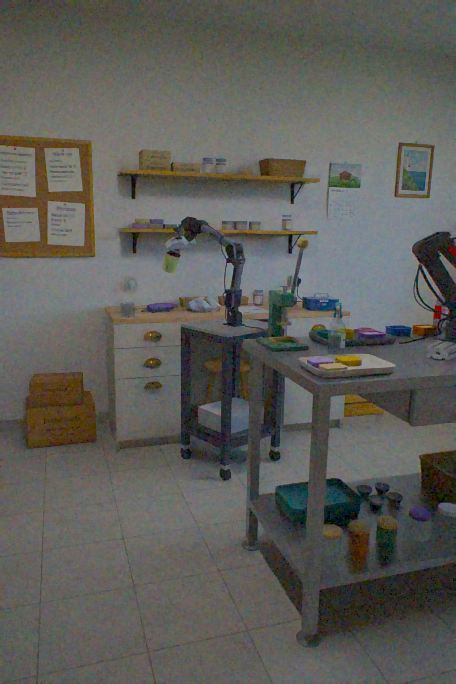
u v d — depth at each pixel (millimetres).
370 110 3781
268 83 3533
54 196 3278
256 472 2180
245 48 3444
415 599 1949
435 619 1850
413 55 3792
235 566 2124
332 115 3706
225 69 3434
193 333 2875
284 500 2077
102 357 3577
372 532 1977
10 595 1938
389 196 3961
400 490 2302
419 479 2407
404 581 2049
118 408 3127
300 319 3357
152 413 3195
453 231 4186
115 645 1713
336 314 1838
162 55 3307
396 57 3758
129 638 1743
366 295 4074
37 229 3287
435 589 2006
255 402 2114
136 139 3362
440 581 2052
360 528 1835
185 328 2924
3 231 3234
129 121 3328
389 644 1735
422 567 1811
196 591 1974
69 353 3508
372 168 3875
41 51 3111
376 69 3732
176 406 3231
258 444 2157
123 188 3398
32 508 2537
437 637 1768
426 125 3933
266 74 3517
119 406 3127
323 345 2026
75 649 1695
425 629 1803
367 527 1842
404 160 3927
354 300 4052
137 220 3380
